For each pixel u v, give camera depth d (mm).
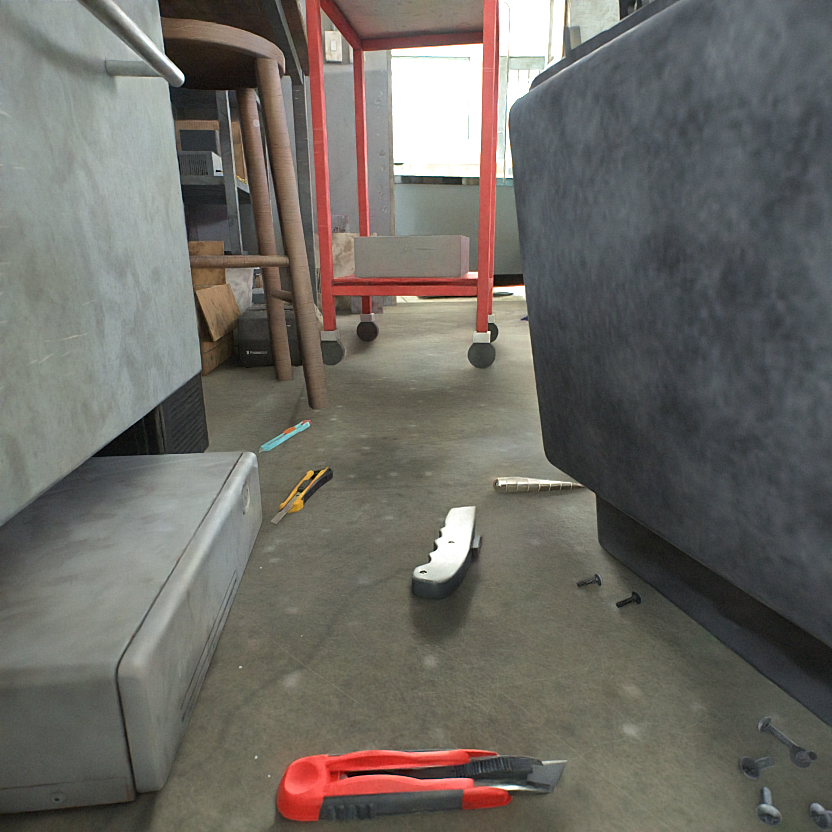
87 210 358
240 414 1070
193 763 342
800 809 312
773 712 375
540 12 5830
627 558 534
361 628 460
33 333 293
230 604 473
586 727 364
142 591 354
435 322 2402
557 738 356
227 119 1974
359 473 780
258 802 317
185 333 546
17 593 354
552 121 389
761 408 288
